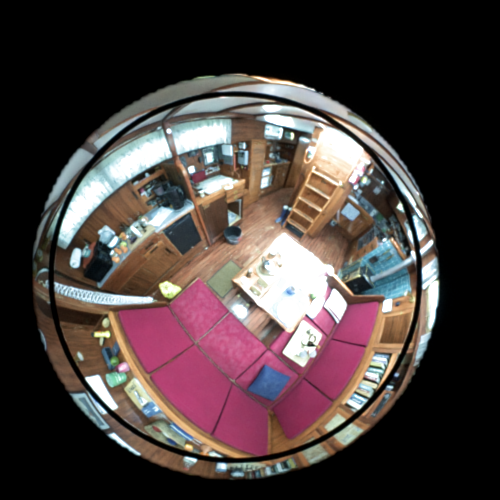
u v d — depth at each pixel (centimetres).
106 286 84.2
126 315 62.7
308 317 110.8
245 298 140.7
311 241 200.7
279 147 178.6
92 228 67.2
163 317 95.7
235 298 163.0
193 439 24.3
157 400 34.6
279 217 215.1
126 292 117.8
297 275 94.9
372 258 75.3
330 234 210.2
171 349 74.1
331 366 66.9
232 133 85.2
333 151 62.2
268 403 74.7
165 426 25.1
